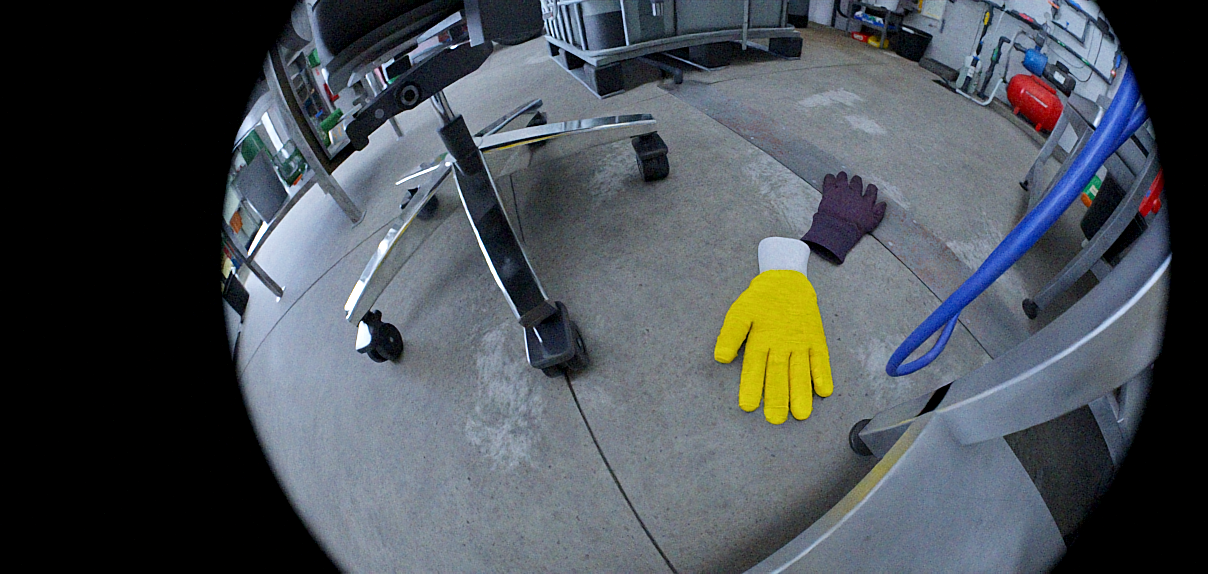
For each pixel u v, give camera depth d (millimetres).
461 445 273
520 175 630
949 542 91
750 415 315
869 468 259
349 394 277
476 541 194
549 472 269
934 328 193
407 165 781
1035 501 79
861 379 330
